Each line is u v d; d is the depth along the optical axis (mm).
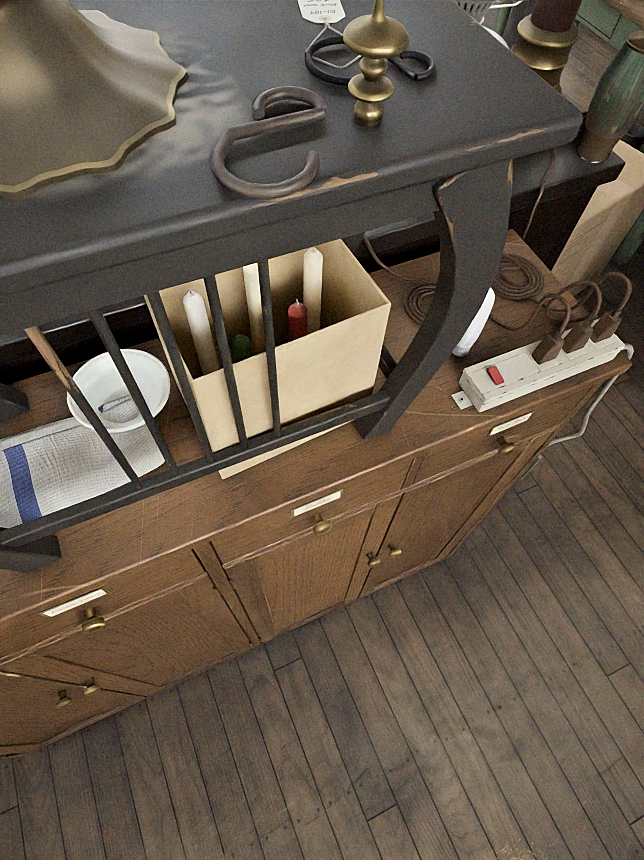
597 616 1558
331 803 1313
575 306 720
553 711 1431
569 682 1468
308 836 1279
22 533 500
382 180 293
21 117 268
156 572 635
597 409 1918
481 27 367
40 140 269
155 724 1383
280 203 277
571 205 939
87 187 270
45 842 1256
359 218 346
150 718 1389
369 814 1305
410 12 374
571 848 1287
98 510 520
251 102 313
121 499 522
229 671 1450
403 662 1477
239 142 293
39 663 734
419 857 1267
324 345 493
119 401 640
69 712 1112
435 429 659
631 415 1911
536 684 1462
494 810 1318
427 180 308
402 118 310
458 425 663
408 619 1535
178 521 589
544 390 694
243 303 611
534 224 939
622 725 1421
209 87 319
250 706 1411
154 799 1304
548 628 1536
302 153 290
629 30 1889
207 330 542
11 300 288
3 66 260
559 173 858
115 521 586
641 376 1999
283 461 630
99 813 1287
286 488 613
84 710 1162
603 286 2225
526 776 1356
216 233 275
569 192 880
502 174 360
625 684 1471
